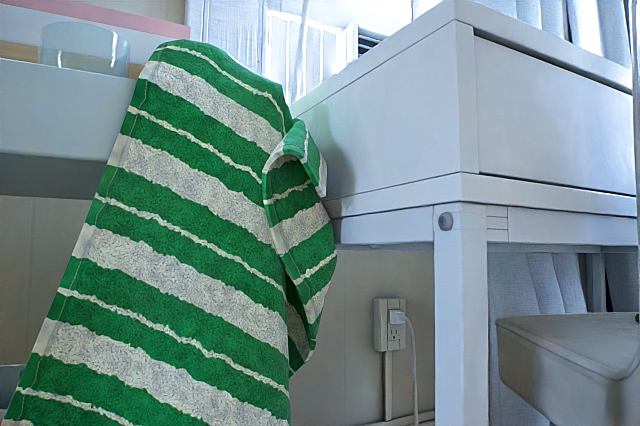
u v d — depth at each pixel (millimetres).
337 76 415
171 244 337
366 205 363
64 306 305
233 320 336
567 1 1401
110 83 337
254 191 367
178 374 319
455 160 277
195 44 382
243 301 343
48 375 297
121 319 321
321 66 1027
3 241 670
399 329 991
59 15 473
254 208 364
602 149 364
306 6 675
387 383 987
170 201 343
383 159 345
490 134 295
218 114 369
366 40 1047
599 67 365
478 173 282
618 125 381
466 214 276
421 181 305
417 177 308
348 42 1013
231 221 353
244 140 374
